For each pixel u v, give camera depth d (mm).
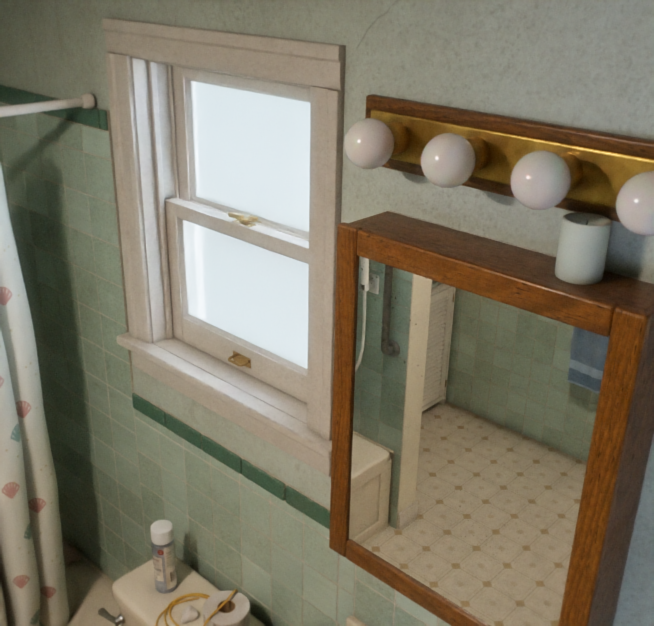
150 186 1959
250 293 1890
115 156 1948
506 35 1185
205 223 1907
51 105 1888
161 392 2154
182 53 1676
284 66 1489
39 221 2334
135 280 2056
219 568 2195
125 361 2226
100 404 2401
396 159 1352
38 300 2486
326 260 1552
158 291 2071
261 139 1779
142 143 1907
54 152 2162
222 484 2061
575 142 1136
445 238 1293
